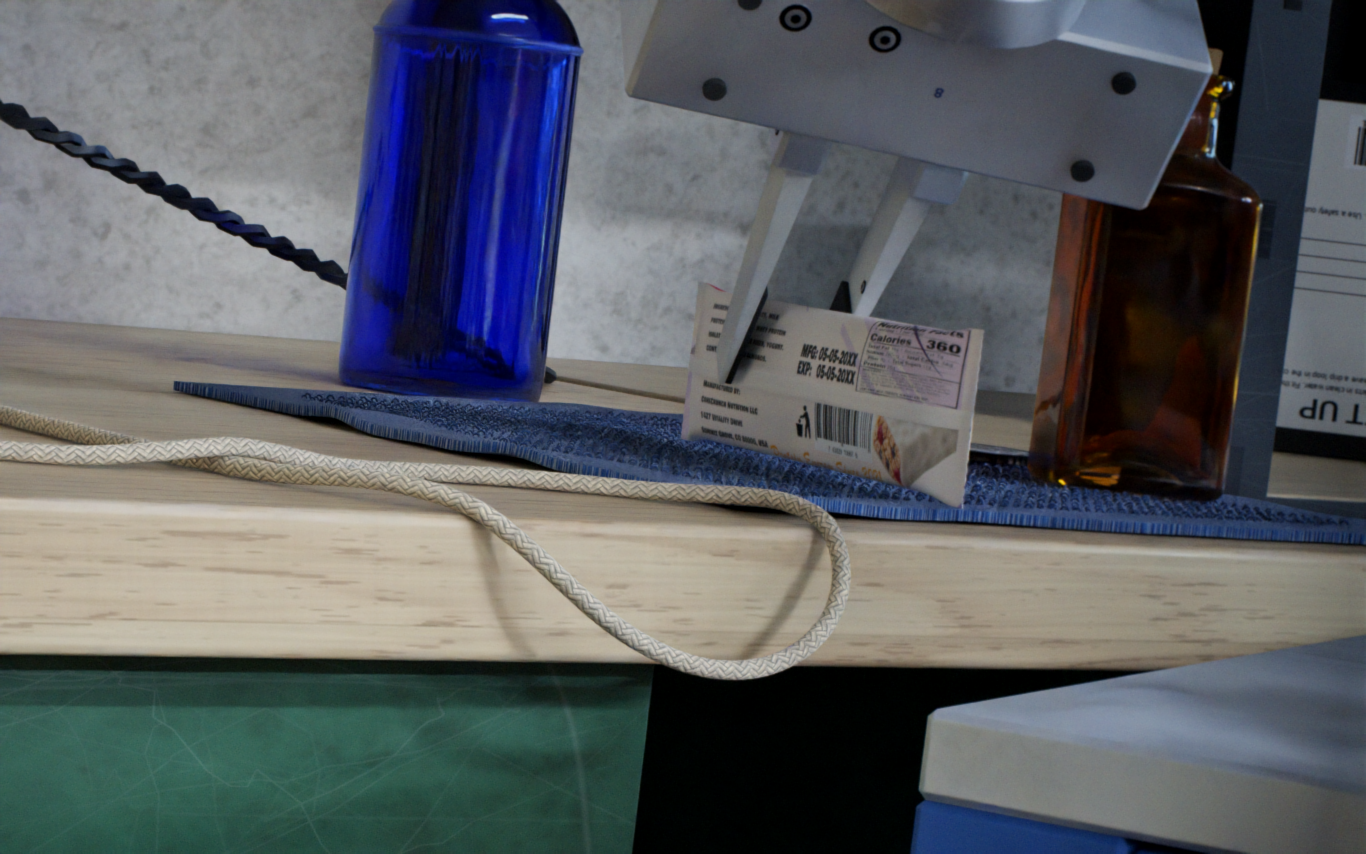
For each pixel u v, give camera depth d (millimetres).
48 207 1453
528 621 866
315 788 870
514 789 904
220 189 1497
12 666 819
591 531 873
